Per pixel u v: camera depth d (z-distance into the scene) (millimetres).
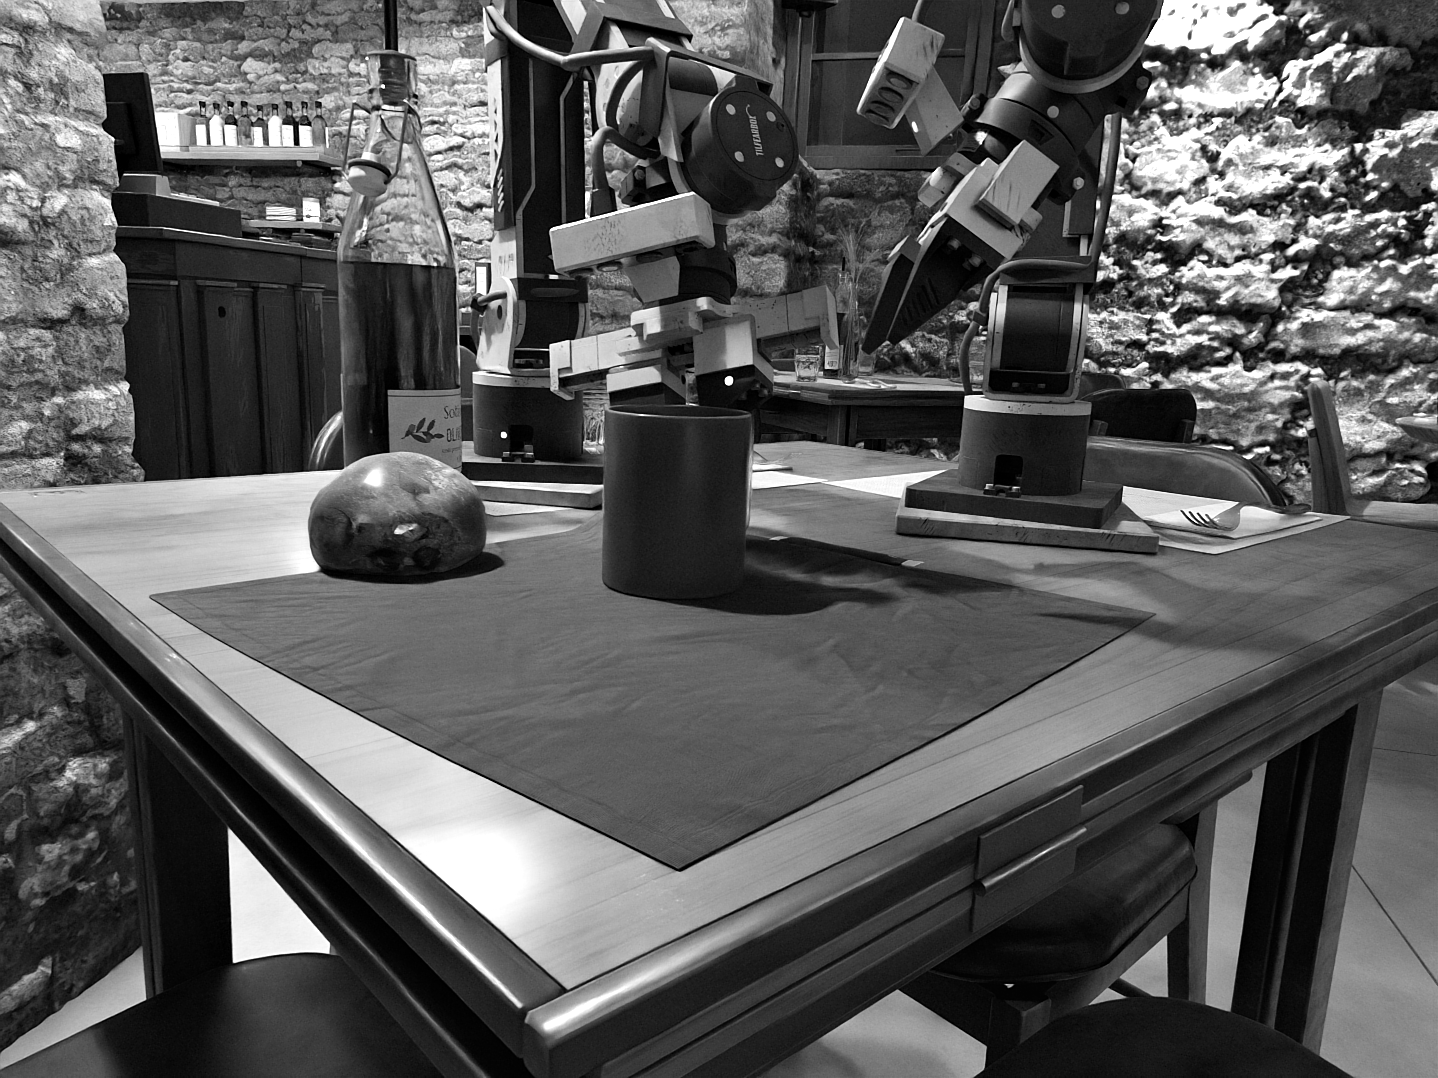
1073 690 436
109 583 544
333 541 566
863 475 1061
